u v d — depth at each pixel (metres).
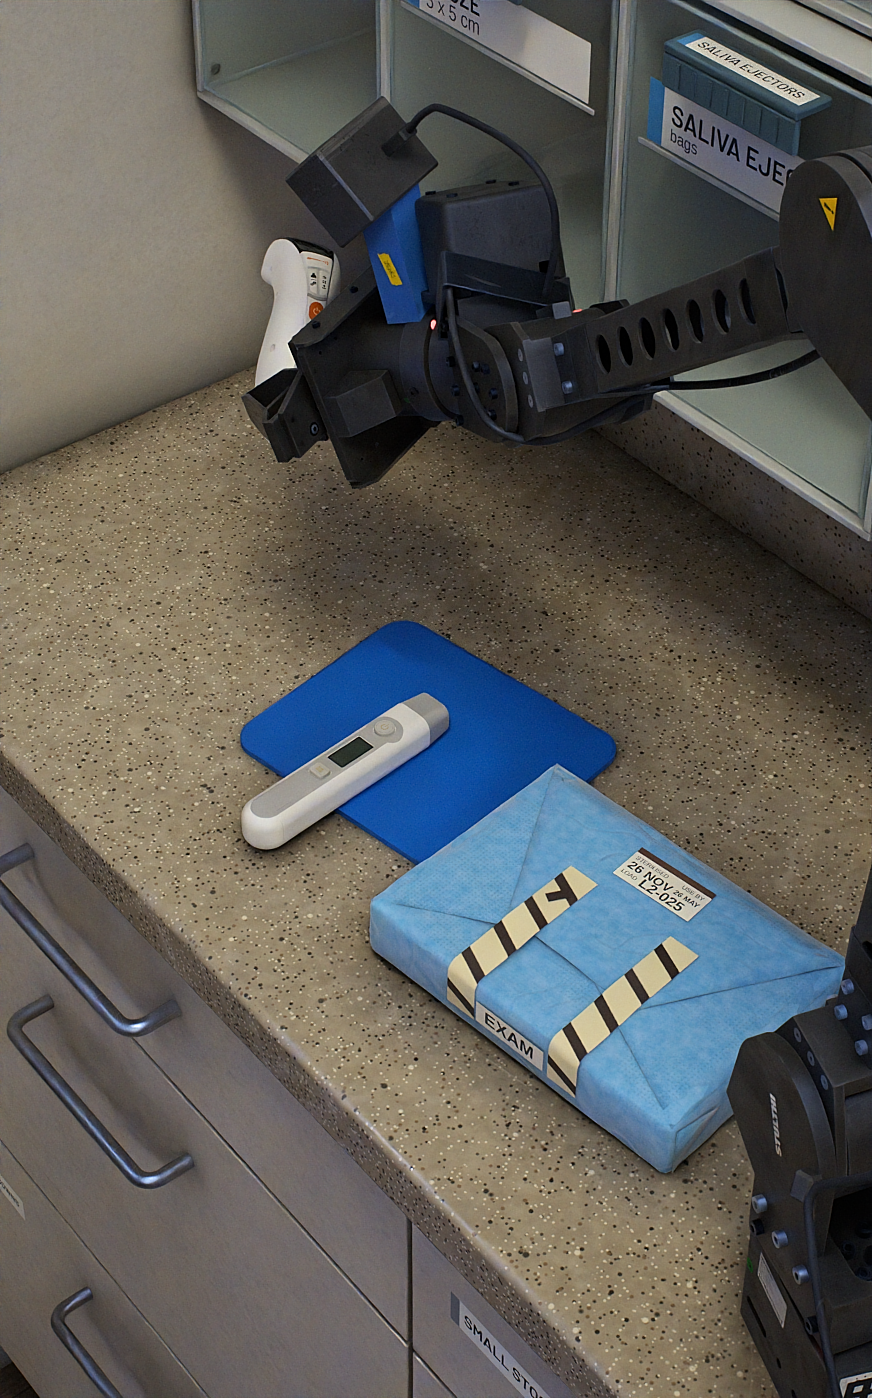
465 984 1.231
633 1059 1.190
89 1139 1.618
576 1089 1.201
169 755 1.413
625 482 1.629
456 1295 1.232
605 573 1.552
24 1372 1.996
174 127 1.591
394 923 1.259
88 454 1.645
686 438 1.594
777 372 1.019
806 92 1.124
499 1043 1.235
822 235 0.810
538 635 1.503
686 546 1.575
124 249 1.613
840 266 0.803
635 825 1.315
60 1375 1.909
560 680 1.470
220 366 1.721
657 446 1.622
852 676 1.477
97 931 1.450
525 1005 1.216
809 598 1.535
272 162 1.661
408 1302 1.289
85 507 1.599
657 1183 1.179
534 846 1.298
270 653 1.486
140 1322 1.684
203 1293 1.551
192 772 1.402
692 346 0.998
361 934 1.305
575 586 1.541
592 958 1.238
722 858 1.353
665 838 1.309
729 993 1.223
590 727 1.431
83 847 1.370
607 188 1.280
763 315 0.927
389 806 1.376
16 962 1.597
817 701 1.458
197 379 1.713
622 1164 1.188
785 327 0.912
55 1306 1.843
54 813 1.386
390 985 1.277
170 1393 1.692
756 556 1.568
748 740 1.430
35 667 1.472
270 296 1.720
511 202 1.227
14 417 1.620
